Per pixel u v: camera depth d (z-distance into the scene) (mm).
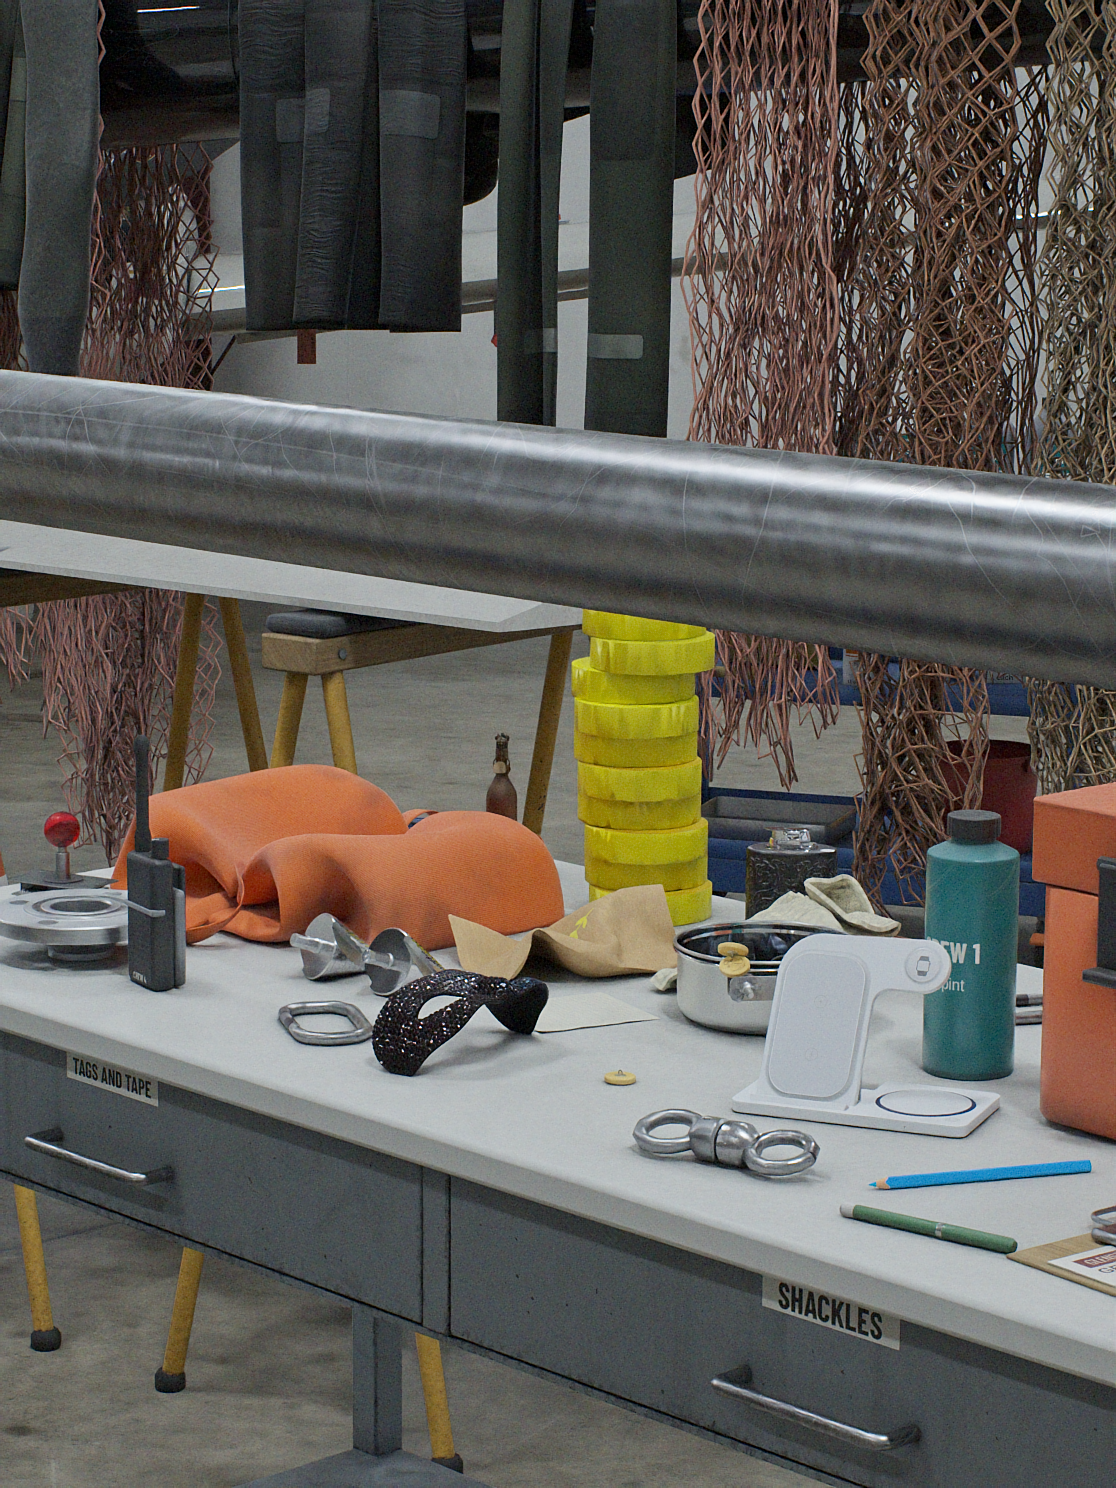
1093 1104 2829
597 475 646
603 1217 2722
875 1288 2531
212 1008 3223
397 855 3424
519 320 5741
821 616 611
